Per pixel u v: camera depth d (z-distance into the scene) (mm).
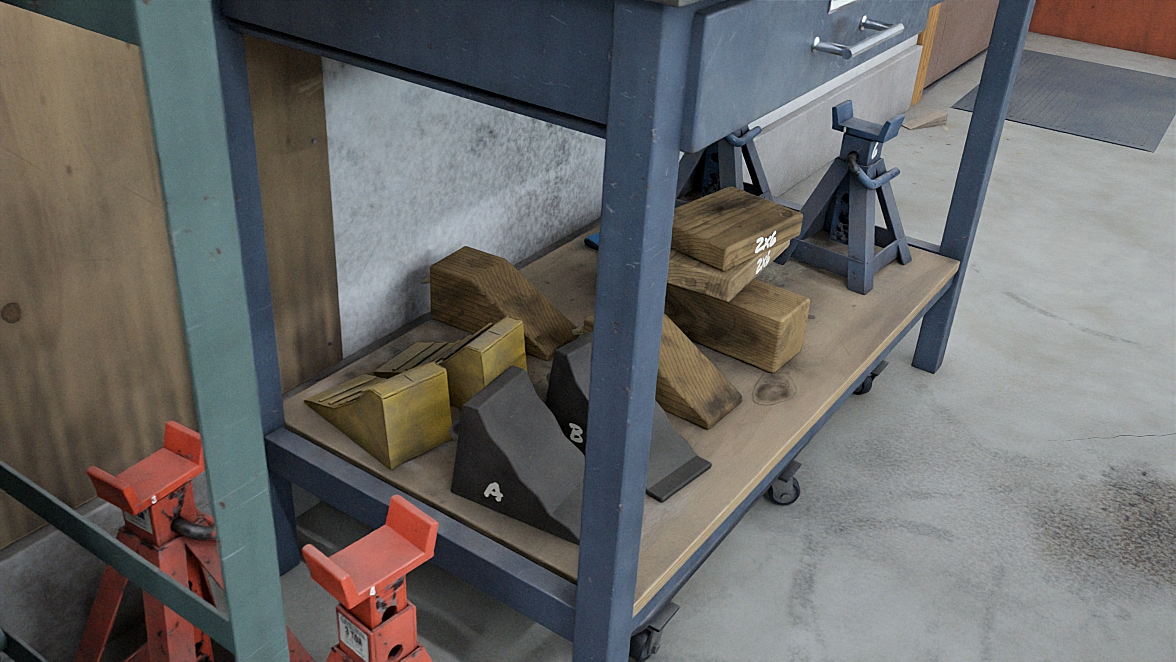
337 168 1427
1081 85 3674
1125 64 3955
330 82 1367
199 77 499
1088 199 2787
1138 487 1728
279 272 1390
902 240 1838
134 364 1248
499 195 1750
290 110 1316
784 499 1619
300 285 1429
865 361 1568
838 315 1682
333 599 1422
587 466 1000
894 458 1761
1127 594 1511
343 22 987
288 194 1358
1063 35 4244
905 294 1756
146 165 1174
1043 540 1602
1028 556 1569
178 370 1305
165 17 475
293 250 1398
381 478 1286
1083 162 3026
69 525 810
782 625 1424
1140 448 1823
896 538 1589
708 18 800
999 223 2621
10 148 1042
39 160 1070
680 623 1418
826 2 972
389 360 1500
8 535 1182
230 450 596
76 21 544
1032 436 1837
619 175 848
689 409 1398
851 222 1750
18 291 1098
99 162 1126
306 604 1412
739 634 1406
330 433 1346
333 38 1003
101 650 1135
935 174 2884
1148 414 1916
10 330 1105
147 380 1271
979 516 1643
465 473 1231
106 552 789
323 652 1343
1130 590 1518
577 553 1180
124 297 1206
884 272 1822
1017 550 1580
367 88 1424
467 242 1720
